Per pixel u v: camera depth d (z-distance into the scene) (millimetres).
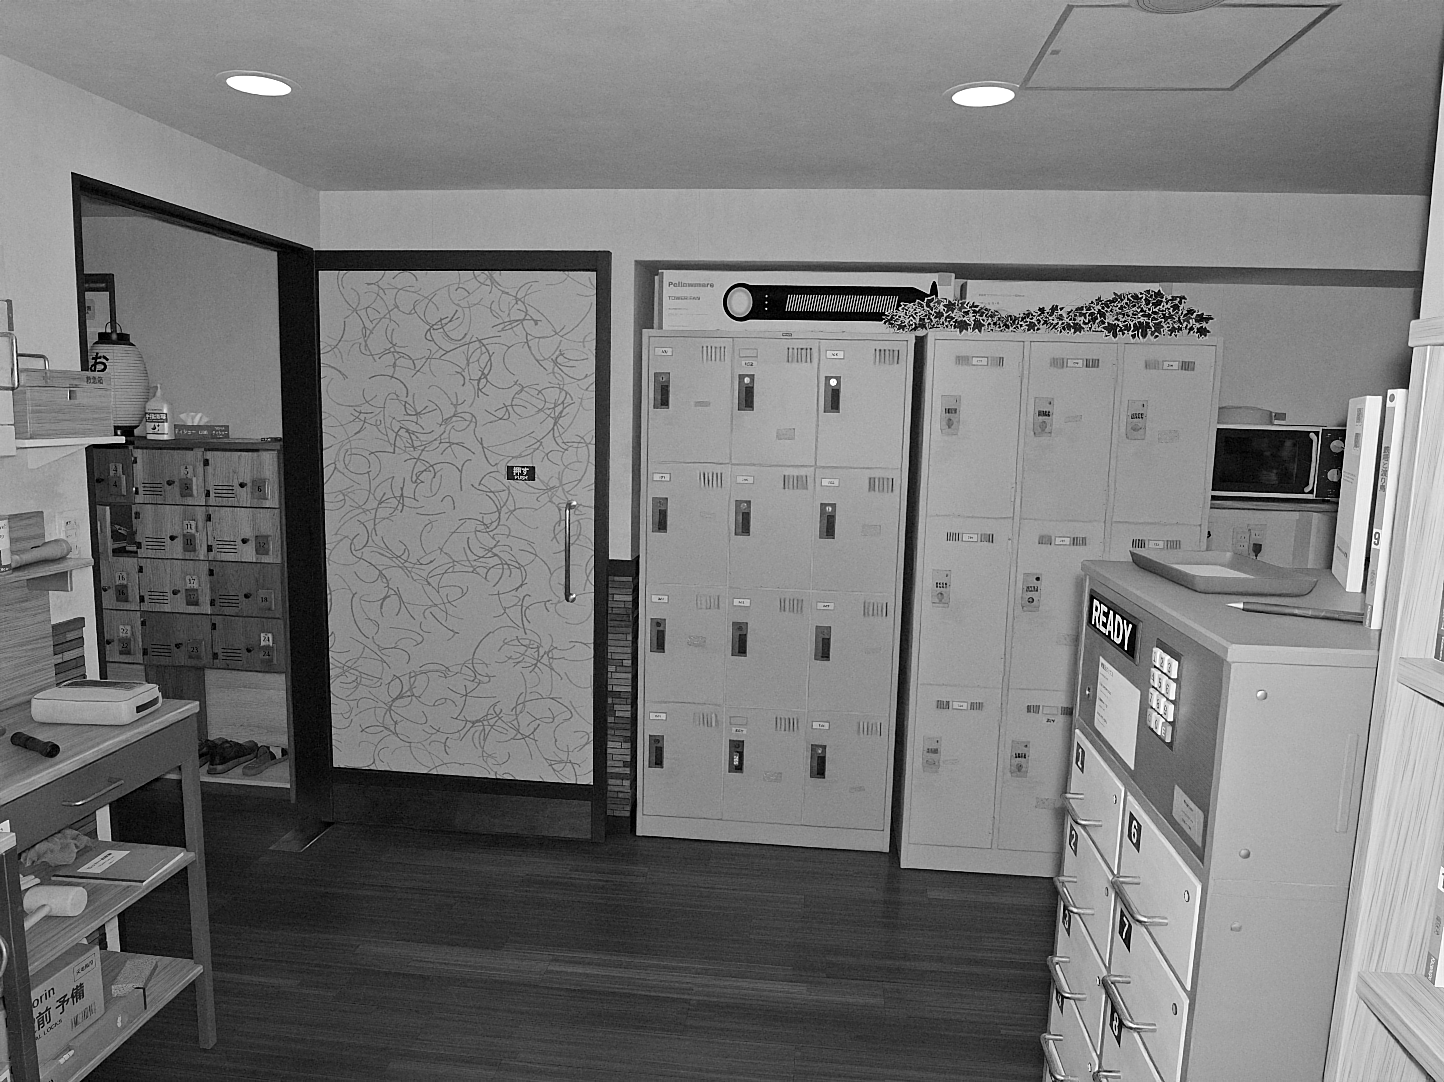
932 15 1749
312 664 3495
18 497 2117
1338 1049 720
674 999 2519
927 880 3203
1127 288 3185
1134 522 3071
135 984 2101
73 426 2016
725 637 3377
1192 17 1712
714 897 3060
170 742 2083
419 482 3322
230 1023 2360
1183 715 875
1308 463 3138
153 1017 2370
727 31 1851
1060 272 3279
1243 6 1653
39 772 1728
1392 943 702
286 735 4028
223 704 4041
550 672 3359
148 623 3643
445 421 3284
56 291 2200
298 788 3566
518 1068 2235
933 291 3223
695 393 3260
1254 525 3516
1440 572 666
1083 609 1217
